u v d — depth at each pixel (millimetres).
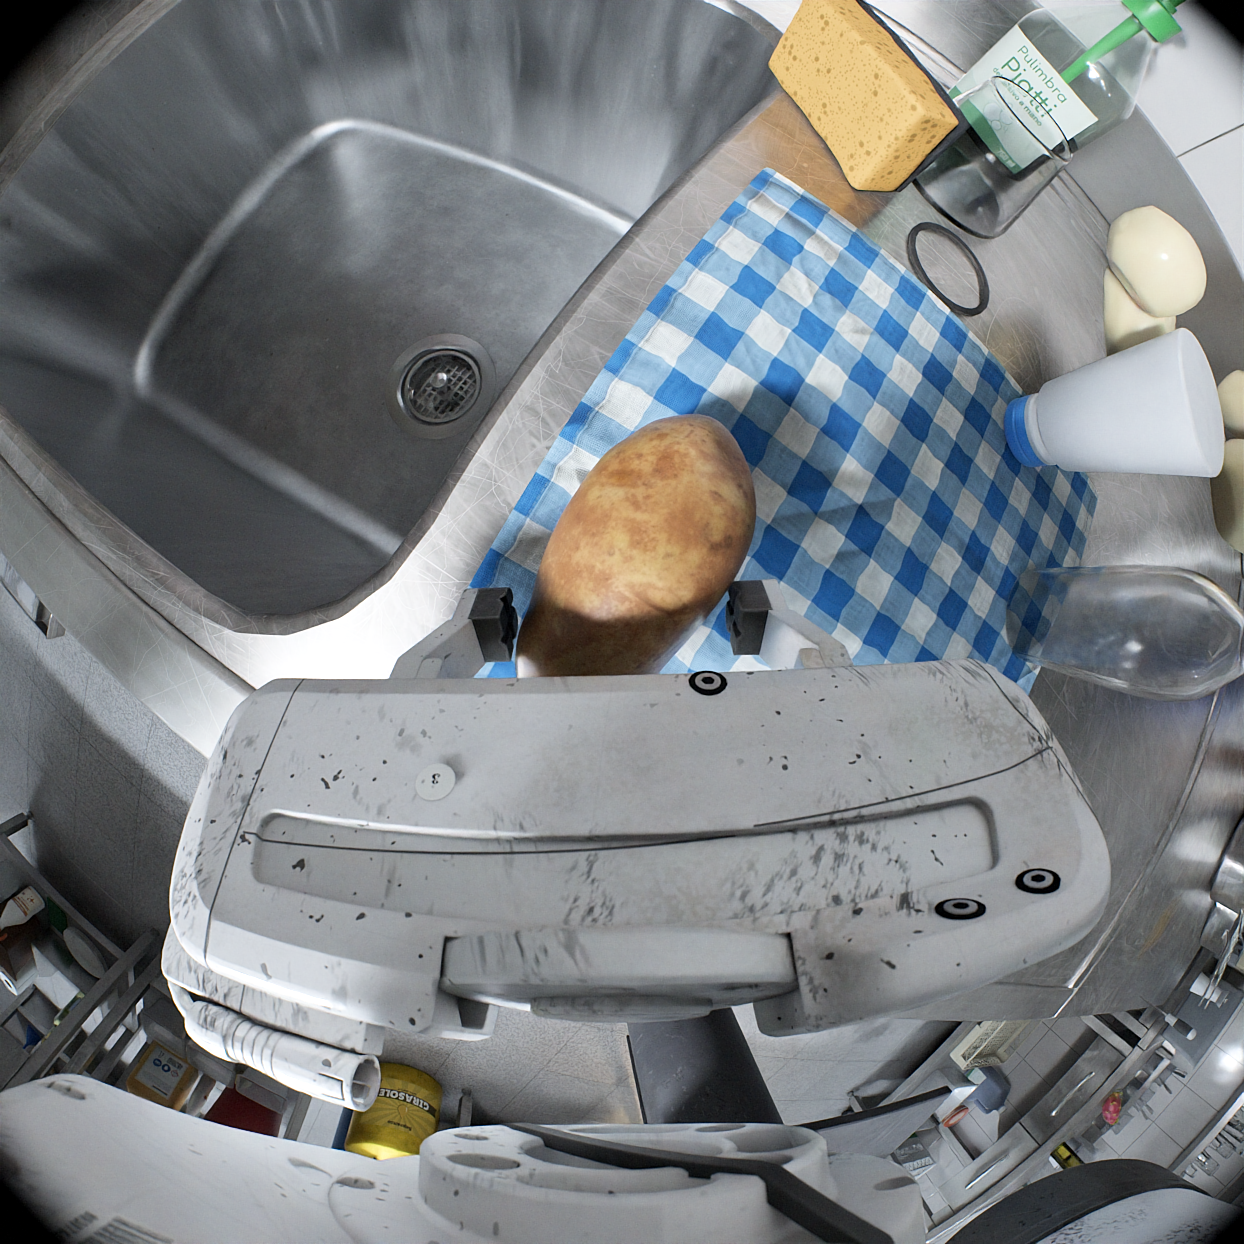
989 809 75
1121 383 116
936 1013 248
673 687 100
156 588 145
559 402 166
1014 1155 715
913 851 72
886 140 134
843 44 108
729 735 91
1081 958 299
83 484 136
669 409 172
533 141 339
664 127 278
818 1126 247
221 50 136
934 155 138
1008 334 195
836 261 174
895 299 181
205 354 366
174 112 156
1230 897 354
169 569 149
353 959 57
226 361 374
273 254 363
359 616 163
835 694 97
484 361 429
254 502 315
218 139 229
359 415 415
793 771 84
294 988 52
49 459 125
